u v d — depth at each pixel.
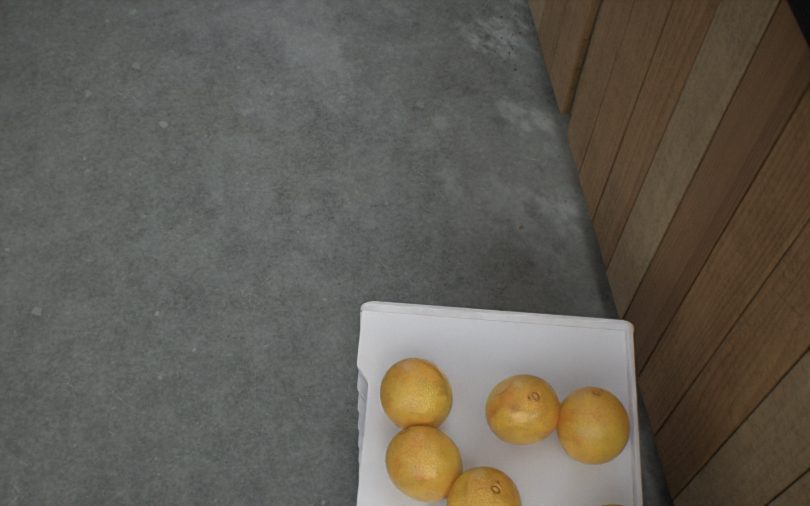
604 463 1.021
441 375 1.006
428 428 0.975
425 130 1.753
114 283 1.592
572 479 1.012
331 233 1.641
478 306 1.570
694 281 1.165
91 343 1.537
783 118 0.911
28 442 1.453
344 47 1.856
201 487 1.418
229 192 1.685
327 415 1.474
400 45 1.859
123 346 1.534
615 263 1.443
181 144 1.738
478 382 1.068
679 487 1.278
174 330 1.548
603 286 1.588
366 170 1.708
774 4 0.904
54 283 1.593
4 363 1.519
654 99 1.225
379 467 1.019
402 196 1.680
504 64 1.834
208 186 1.691
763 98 0.945
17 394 1.493
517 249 1.625
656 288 1.287
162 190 1.687
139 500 1.408
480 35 1.871
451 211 1.664
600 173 1.469
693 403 1.201
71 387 1.498
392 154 1.726
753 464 1.052
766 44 0.928
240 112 1.775
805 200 0.887
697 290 1.153
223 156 1.724
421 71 1.825
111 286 1.590
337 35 1.872
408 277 1.597
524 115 1.771
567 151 1.729
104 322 1.556
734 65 0.997
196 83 1.811
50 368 1.515
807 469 0.939
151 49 1.854
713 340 1.122
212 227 1.648
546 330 1.100
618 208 1.406
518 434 0.978
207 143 1.739
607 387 1.065
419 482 0.946
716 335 1.112
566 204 1.671
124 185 1.693
